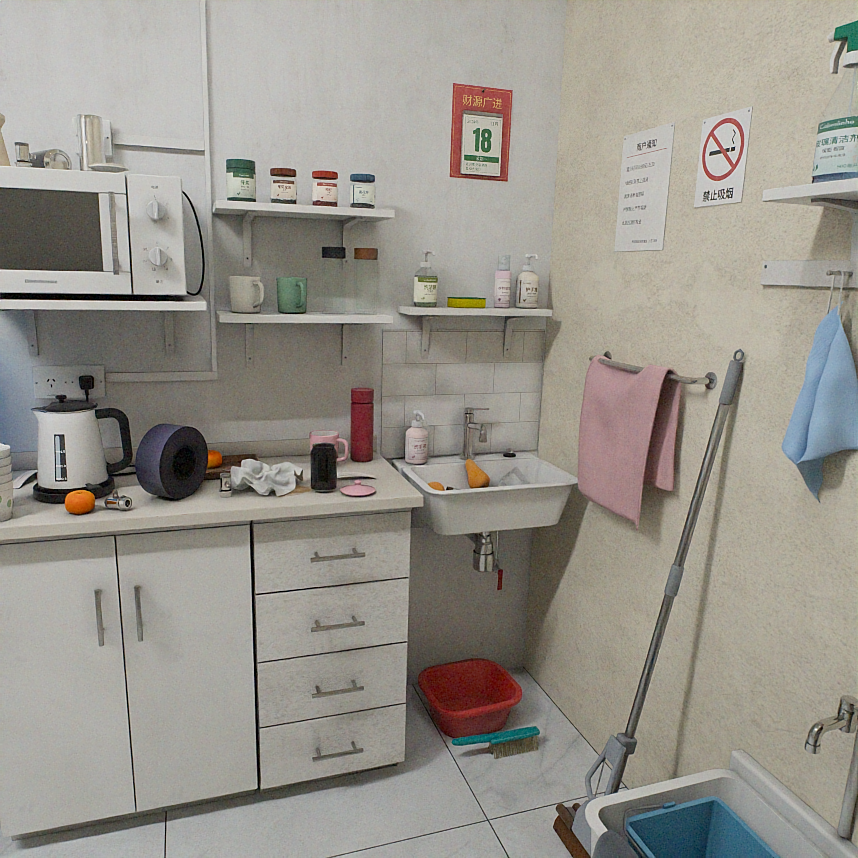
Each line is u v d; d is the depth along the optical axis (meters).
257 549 1.705
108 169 1.604
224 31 1.829
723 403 1.503
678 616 1.738
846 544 1.279
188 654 1.707
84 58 1.743
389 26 1.956
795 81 1.338
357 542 1.786
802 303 1.347
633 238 1.840
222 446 2.048
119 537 1.595
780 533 1.423
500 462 2.247
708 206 1.576
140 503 1.657
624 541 1.943
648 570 1.845
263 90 1.890
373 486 1.844
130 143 1.804
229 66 1.851
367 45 1.949
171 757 1.751
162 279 1.559
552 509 2.060
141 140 1.811
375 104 1.990
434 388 2.229
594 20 1.966
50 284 1.491
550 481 2.180
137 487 1.776
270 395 2.074
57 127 1.757
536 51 2.105
